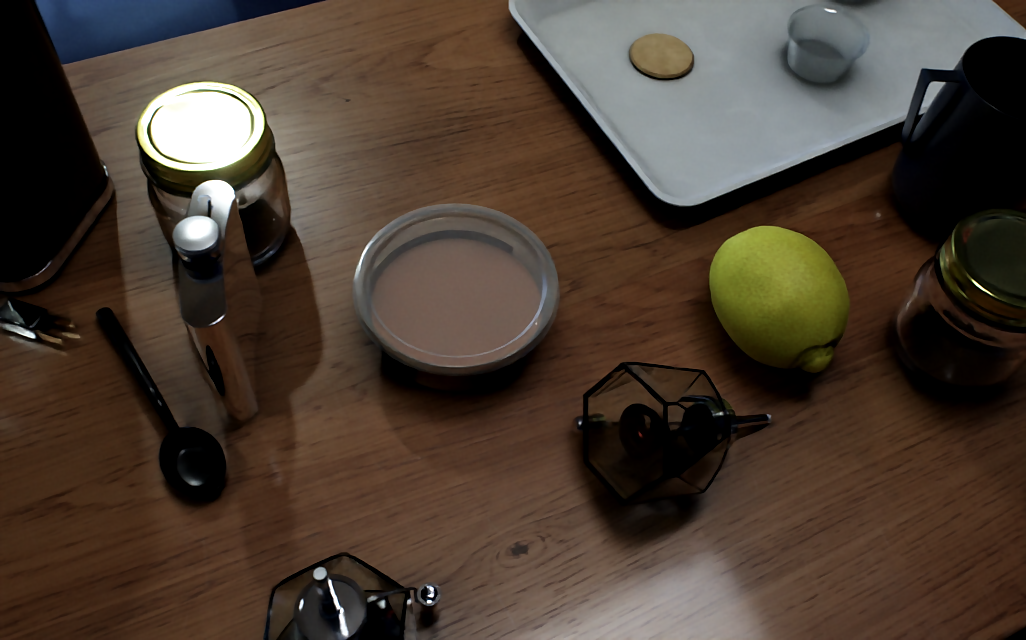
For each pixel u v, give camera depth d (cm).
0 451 55.0
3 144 53.4
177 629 50.5
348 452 56.5
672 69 74.7
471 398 59.0
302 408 57.8
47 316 58.8
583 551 54.3
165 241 63.6
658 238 66.7
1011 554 56.0
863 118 73.9
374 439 57.1
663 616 52.6
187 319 48.9
